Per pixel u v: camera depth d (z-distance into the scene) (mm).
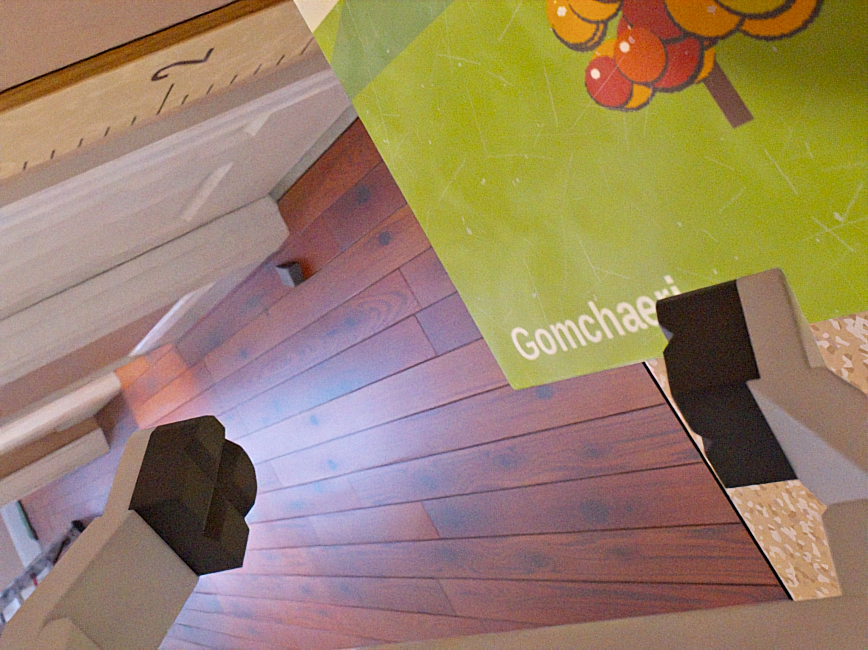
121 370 4065
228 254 2186
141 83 814
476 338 1742
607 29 200
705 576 1449
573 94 215
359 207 1931
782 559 287
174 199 1813
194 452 161
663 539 1500
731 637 87
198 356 3128
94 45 743
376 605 2586
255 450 2977
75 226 1613
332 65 295
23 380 2382
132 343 2860
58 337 2044
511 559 1909
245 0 804
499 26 227
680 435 1389
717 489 1364
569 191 226
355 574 2636
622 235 217
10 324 2023
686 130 192
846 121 164
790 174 176
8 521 9270
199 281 2194
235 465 167
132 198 1632
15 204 939
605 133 211
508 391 1715
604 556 1645
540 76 221
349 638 2854
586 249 228
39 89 738
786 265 184
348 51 285
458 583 2138
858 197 167
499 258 258
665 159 199
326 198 2033
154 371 3636
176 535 158
